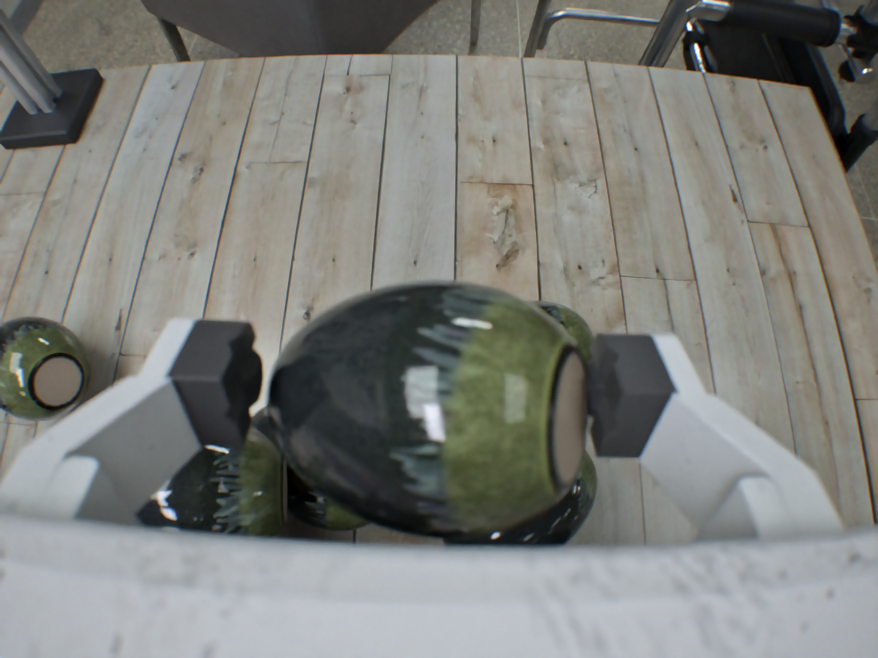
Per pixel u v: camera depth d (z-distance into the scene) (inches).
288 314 10.10
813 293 10.29
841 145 22.59
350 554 1.98
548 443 2.97
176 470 3.38
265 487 6.07
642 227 10.84
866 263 10.58
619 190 11.19
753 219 10.96
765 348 9.83
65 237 10.82
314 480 3.51
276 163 11.47
